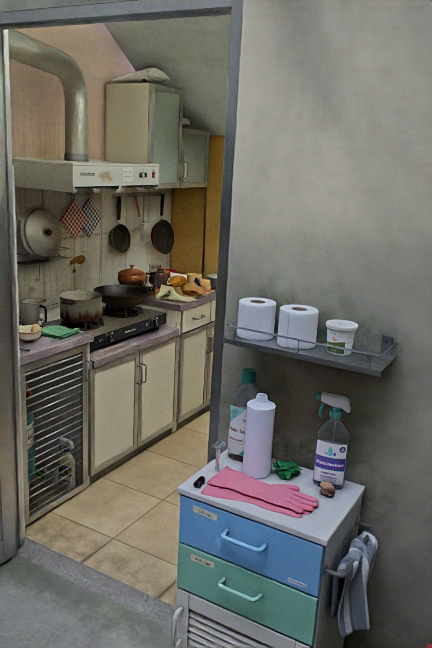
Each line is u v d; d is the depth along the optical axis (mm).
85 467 3222
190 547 1775
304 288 1792
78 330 3066
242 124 1787
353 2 1570
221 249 1904
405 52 1533
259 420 1766
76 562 2692
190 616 1834
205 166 4238
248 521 1652
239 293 1903
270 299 1854
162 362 3698
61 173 3020
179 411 3952
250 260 1861
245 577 1695
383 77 1570
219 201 4362
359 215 1670
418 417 1700
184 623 1845
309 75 1663
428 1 1485
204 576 1768
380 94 1582
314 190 1719
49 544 2803
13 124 3219
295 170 1735
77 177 3015
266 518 1622
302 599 1615
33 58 2764
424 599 1798
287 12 1658
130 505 3144
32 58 2759
